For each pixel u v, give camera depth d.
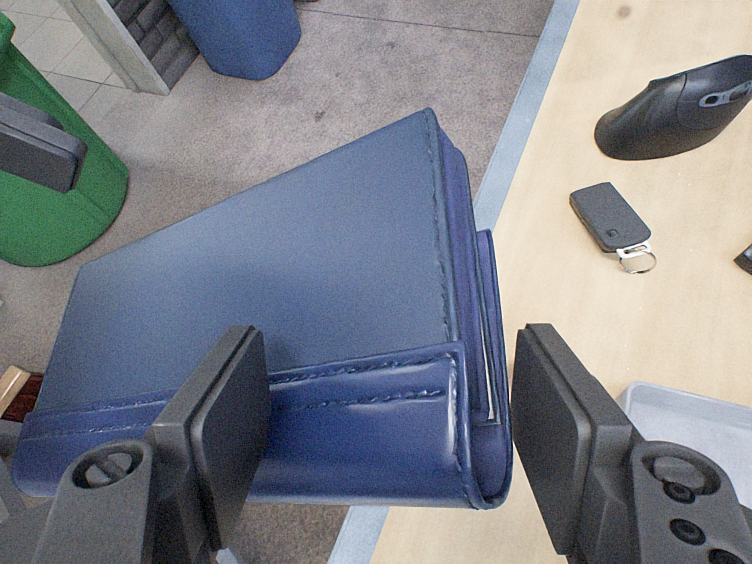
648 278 0.347
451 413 0.089
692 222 0.361
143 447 0.071
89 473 0.066
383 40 1.610
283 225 0.142
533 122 0.433
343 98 1.514
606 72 0.445
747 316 0.323
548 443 0.086
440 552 0.292
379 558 0.296
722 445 0.288
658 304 0.337
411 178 0.119
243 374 0.095
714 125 0.369
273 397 0.116
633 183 0.386
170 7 1.595
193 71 1.721
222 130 1.547
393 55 1.566
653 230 0.364
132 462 0.069
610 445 0.070
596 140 0.407
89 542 0.055
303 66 1.623
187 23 1.496
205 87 1.666
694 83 0.347
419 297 0.104
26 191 1.178
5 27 0.970
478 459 0.108
